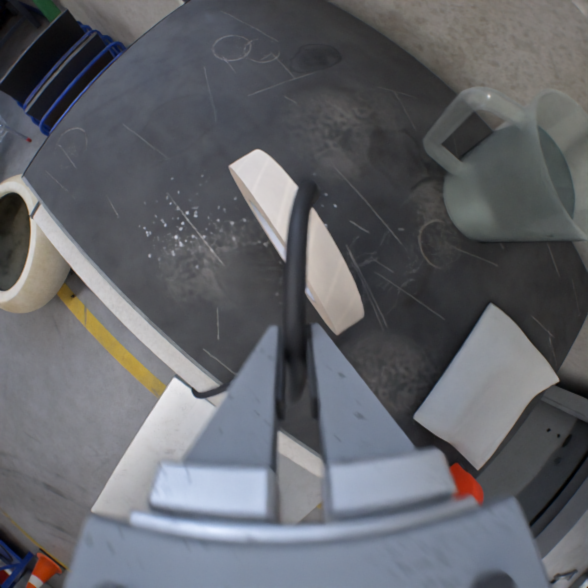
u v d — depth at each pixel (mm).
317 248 120
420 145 245
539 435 482
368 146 243
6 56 860
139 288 241
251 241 243
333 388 69
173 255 241
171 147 234
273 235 214
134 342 1035
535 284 260
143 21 513
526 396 259
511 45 148
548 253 259
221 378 249
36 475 1048
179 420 394
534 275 259
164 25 222
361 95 239
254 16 227
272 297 247
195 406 394
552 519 279
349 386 69
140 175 234
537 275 260
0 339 996
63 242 260
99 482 1066
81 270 264
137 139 231
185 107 232
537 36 119
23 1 703
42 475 1049
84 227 234
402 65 238
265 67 233
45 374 1021
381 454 51
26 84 548
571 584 260
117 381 1041
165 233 239
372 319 252
